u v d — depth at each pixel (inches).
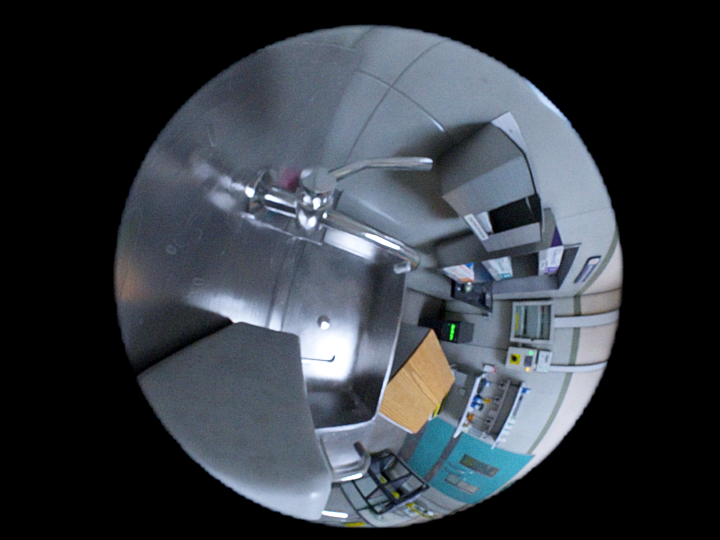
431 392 31.03
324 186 3.54
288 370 2.94
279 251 11.32
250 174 2.90
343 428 14.49
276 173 4.17
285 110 2.20
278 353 3.68
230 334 3.36
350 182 14.83
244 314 6.22
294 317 21.94
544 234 8.19
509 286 39.22
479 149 5.45
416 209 17.14
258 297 8.50
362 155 10.95
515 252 11.45
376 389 19.76
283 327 20.76
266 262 8.43
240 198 3.03
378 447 50.06
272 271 10.94
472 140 5.92
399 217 19.74
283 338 5.16
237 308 5.16
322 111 4.32
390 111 6.30
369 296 29.63
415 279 51.08
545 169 4.43
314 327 23.41
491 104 2.89
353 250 28.72
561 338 21.20
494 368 42.68
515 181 4.57
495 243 10.72
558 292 23.59
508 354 38.23
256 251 6.06
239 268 4.64
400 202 16.63
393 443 55.31
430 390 30.84
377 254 28.71
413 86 3.94
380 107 6.09
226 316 4.10
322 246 25.85
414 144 8.76
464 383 47.91
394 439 56.12
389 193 15.53
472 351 56.83
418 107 5.49
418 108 5.57
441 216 16.99
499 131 3.83
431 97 4.42
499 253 13.37
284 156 4.30
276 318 15.67
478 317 60.69
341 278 27.07
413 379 27.93
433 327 61.64
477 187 6.33
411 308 70.84
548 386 17.61
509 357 37.30
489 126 4.41
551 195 5.99
